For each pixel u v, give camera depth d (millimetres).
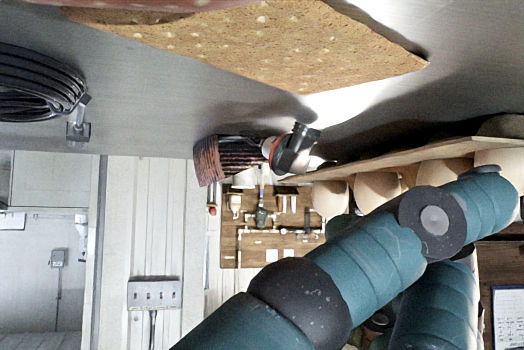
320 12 132
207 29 142
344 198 478
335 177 464
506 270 2102
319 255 90
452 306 95
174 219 1729
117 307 1618
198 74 202
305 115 279
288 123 303
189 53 164
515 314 2075
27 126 329
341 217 150
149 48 172
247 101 248
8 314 5429
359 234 93
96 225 1688
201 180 391
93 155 1796
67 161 2806
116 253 1635
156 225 1708
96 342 1583
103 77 209
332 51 160
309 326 80
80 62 189
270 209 6474
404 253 90
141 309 1596
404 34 155
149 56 180
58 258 5571
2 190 5539
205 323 82
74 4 62
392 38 158
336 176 429
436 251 93
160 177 1729
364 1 132
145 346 1652
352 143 379
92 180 1786
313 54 162
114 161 1663
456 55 173
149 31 145
